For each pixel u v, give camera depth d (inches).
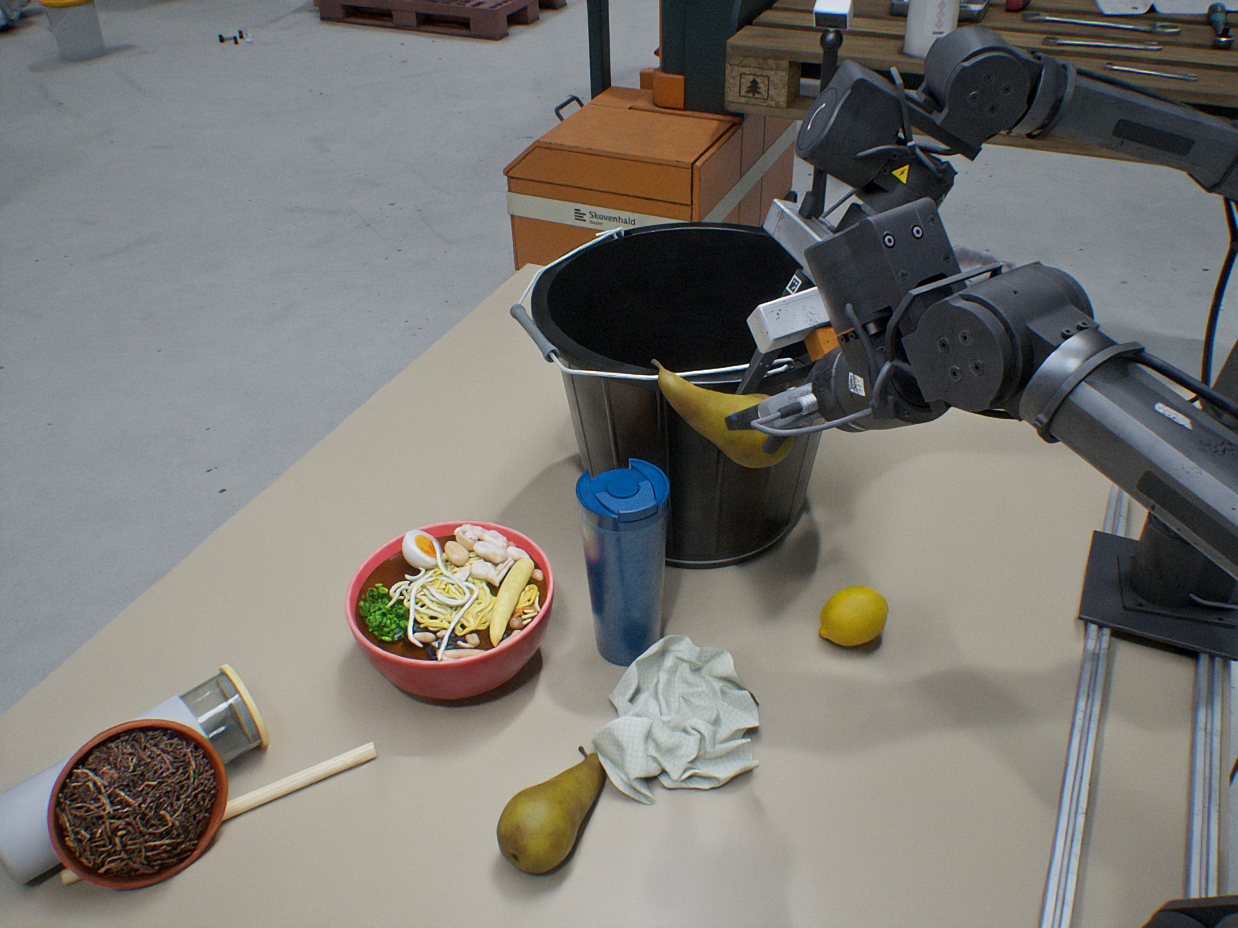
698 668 39.80
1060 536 46.41
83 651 42.11
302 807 36.13
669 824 35.32
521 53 224.51
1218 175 31.57
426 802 36.19
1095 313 131.64
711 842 34.76
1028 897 33.01
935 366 22.05
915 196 31.47
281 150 182.03
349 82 211.20
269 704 39.76
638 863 34.20
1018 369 20.76
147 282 143.57
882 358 23.93
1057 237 148.88
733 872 33.88
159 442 113.62
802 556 45.70
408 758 37.66
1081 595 43.49
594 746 37.92
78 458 111.60
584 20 244.21
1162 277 138.81
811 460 44.48
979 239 148.87
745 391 36.42
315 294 139.80
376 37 236.56
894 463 50.82
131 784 32.38
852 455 51.40
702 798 36.10
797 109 91.84
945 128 30.16
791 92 92.58
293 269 145.77
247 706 36.38
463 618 38.34
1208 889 32.24
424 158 177.69
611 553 37.18
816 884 33.50
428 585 39.52
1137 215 154.13
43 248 152.80
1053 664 40.56
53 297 140.67
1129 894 33.03
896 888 33.34
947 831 34.91
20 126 194.58
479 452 52.21
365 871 34.17
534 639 38.22
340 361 126.15
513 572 39.54
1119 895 33.01
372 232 154.80
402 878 33.94
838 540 46.48
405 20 239.29
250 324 133.74
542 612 38.19
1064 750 37.39
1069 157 172.26
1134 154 31.34
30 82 215.61
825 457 51.31
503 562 40.50
